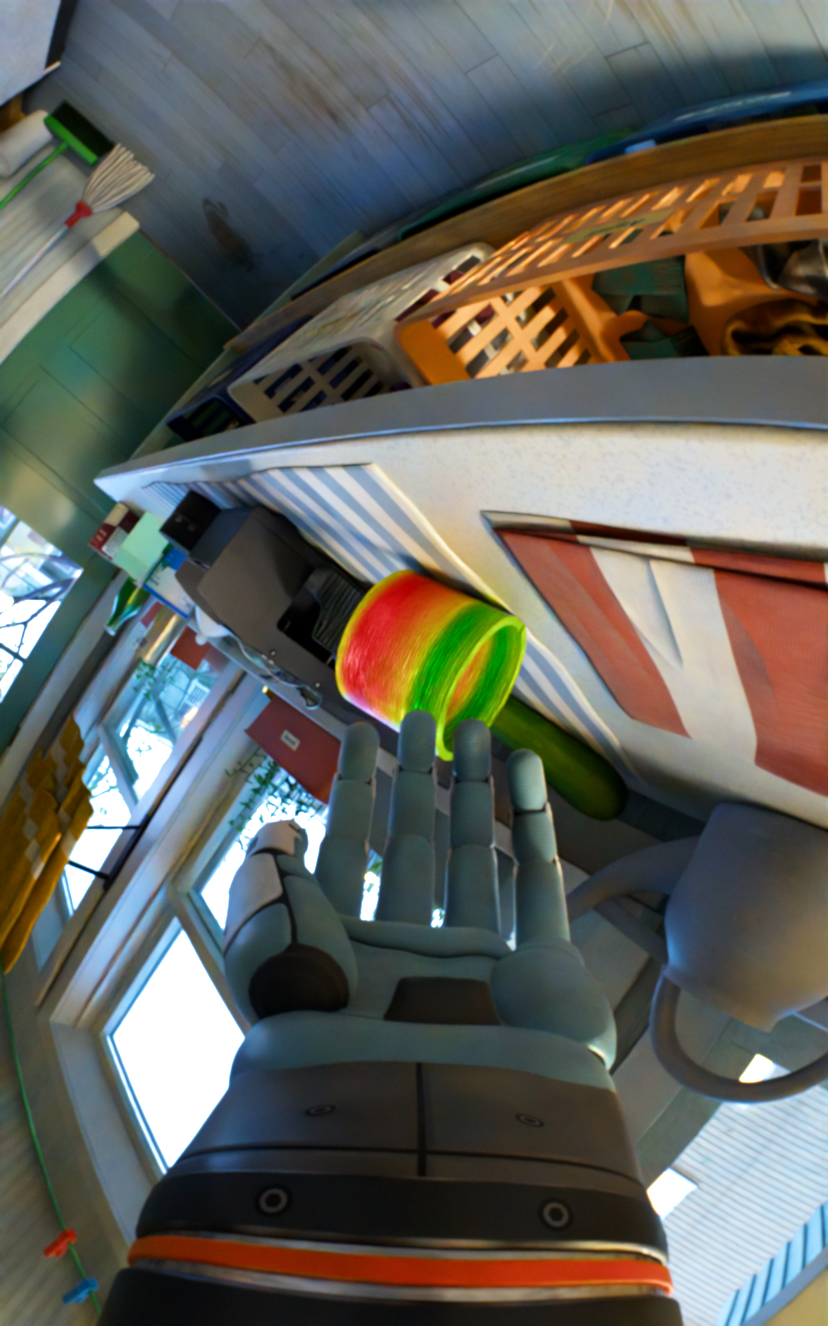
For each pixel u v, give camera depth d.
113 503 1.844
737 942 0.278
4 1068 0.871
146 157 1.207
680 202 0.283
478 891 0.154
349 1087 0.053
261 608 0.402
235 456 0.349
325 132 0.925
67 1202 0.567
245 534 0.385
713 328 0.455
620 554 0.176
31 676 1.773
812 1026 0.336
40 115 1.080
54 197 1.355
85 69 0.875
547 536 0.199
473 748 0.191
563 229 0.377
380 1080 0.055
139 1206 0.557
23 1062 0.896
